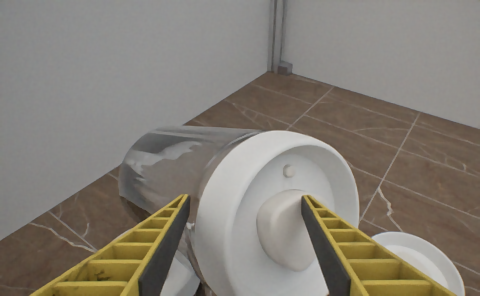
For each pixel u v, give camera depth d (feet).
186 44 2.602
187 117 2.945
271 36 3.564
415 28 2.837
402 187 2.346
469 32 2.632
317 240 0.456
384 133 2.876
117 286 0.301
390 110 3.188
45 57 1.769
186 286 1.063
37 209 2.057
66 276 0.315
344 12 3.113
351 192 0.687
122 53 2.151
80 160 2.185
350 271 0.328
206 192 0.556
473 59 2.710
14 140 1.794
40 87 1.804
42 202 2.067
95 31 1.945
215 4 2.706
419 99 3.127
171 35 2.440
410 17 2.816
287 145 0.560
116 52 2.112
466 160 2.599
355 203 0.691
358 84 3.408
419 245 1.211
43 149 1.946
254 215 0.588
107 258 0.374
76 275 0.328
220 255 0.512
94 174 2.322
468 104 2.904
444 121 3.048
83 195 2.233
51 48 1.777
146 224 0.455
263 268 0.612
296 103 3.261
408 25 2.856
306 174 0.656
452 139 2.823
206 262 0.542
